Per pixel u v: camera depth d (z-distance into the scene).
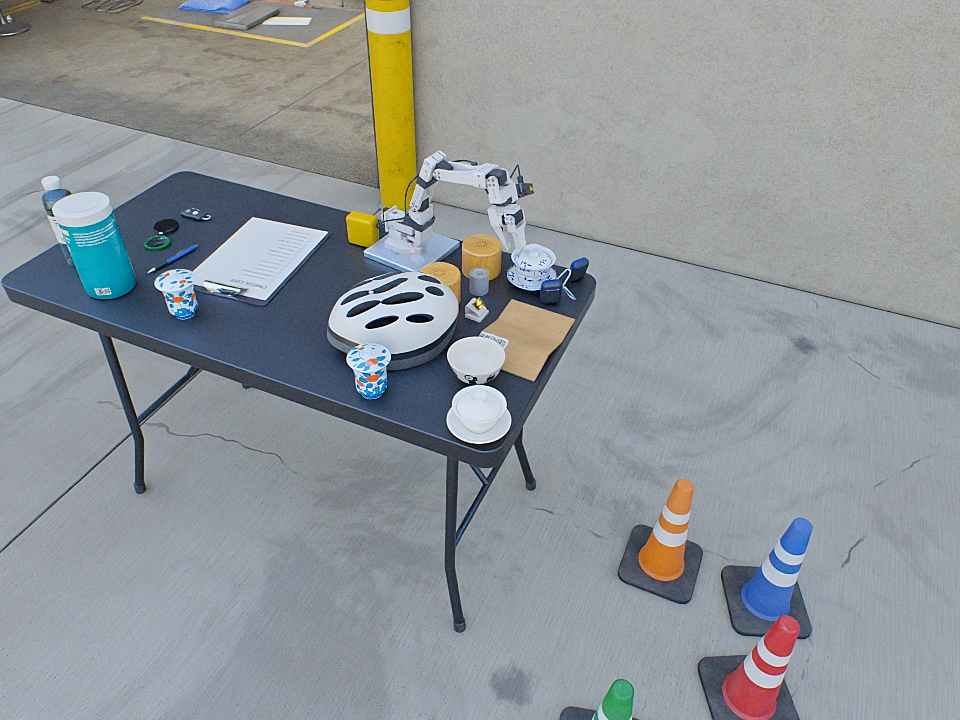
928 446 2.318
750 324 2.773
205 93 4.370
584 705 1.692
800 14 2.382
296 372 1.433
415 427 1.327
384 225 1.743
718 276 3.010
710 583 1.937
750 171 2.750
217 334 1.517
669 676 1.747
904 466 2.253
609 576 1.948
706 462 2.253
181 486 2.152
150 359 2.571
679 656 1.785
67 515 2.069
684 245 3.044
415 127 3.242
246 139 3.908
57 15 5.438
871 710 1.694
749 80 2.563
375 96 3.033
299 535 2.030
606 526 2.069
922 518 2.107
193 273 1.528
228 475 2.186
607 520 2.084
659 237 3.070
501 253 1.672
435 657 1.773
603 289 2.929
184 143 3.860
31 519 2.057
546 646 1.799
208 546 1.999
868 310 2.851
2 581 1.909
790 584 1.773
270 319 1.557
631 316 2.799
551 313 1.564
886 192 2.597
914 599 1.911
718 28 2.506
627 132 2.857
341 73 4.647
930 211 2.574
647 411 2.416
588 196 3.092
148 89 4.403
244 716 1.662
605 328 2.742
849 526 2.082
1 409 2.377
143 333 1.515
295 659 1.764
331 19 5.429
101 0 5.735
